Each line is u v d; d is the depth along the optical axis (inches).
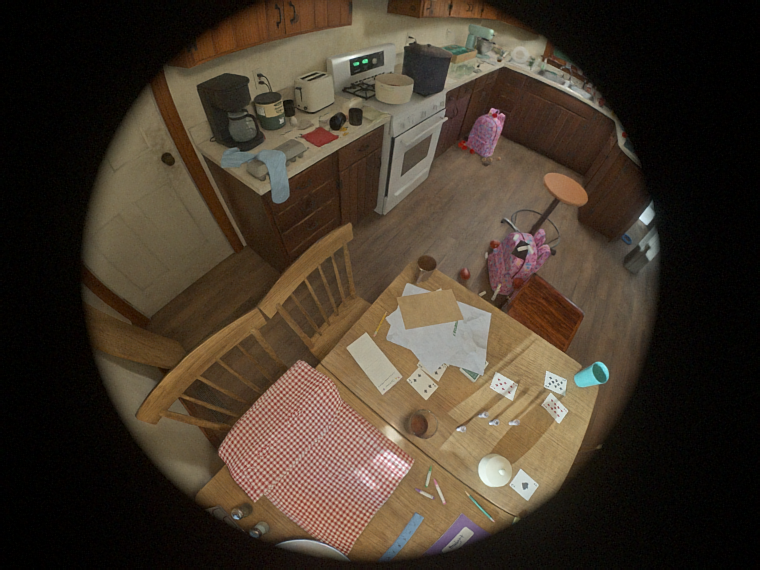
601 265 84.82
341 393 31.68
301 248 65.25
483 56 103.13
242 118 45.73
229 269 75.81
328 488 25.35
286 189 47.65
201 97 42.56
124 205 45.57
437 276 42.46
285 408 28.66
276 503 23.00
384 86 59.51
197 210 61.05
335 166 59.04
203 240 67.86
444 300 39.83
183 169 52.53
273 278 74.88
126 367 40.38
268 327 66.39
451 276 78.55
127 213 46.97
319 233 68.05
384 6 66.28
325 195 61.00
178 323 65.13
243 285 73.00
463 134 118.17
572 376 33.72
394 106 65.41
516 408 31.29
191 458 35.95
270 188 45.21
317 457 27.00
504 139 131.36
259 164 42.55
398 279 41.73
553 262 84.10
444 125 94.15
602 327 70.65
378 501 24.45
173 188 53.26
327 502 24.72
